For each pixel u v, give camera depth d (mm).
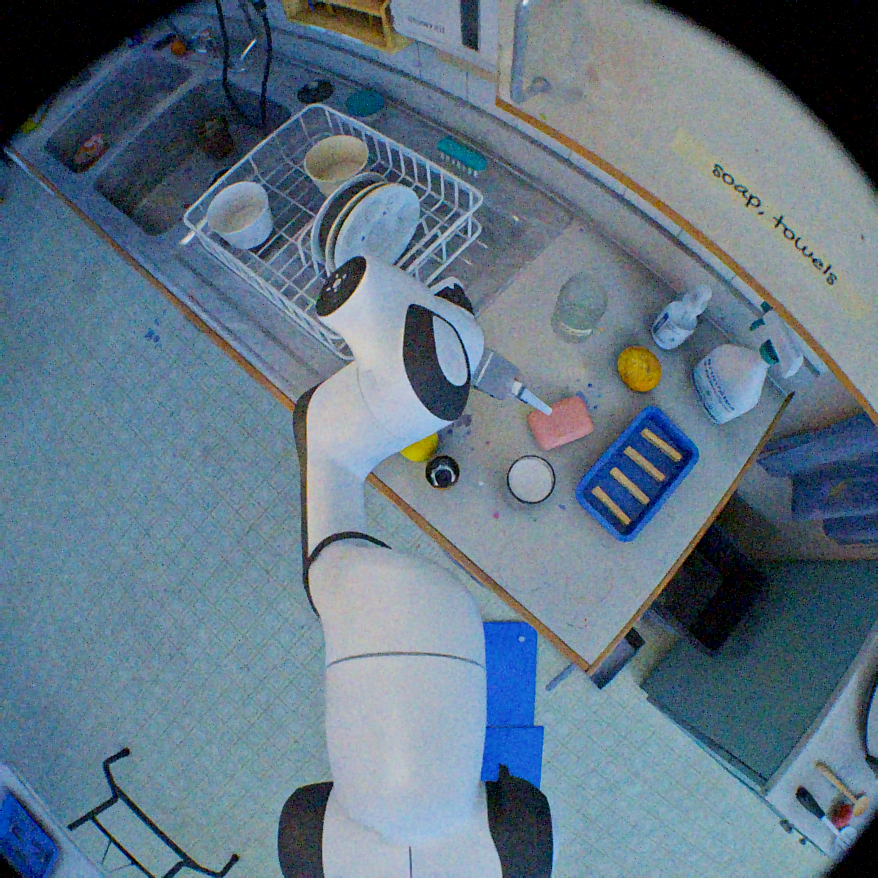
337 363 878
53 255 1979
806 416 846
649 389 823
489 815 334
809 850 1515
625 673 1666
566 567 821
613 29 211
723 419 791
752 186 249
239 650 1752
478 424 850
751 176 244
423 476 848
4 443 1900
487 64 544
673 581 1680
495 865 323
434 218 894
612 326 851
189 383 1853
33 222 2022
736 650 1278
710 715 1163
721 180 266
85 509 1839
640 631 1676
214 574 1782
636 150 301
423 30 542
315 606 424
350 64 864
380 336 461
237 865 1676
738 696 1113
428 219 894
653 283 854
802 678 928
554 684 1621
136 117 1201
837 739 760
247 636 1755
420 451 796
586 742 1652
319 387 525
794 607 1150
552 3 217
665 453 819
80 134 1108
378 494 1771
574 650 808
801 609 1113
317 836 339
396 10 523
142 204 1153
